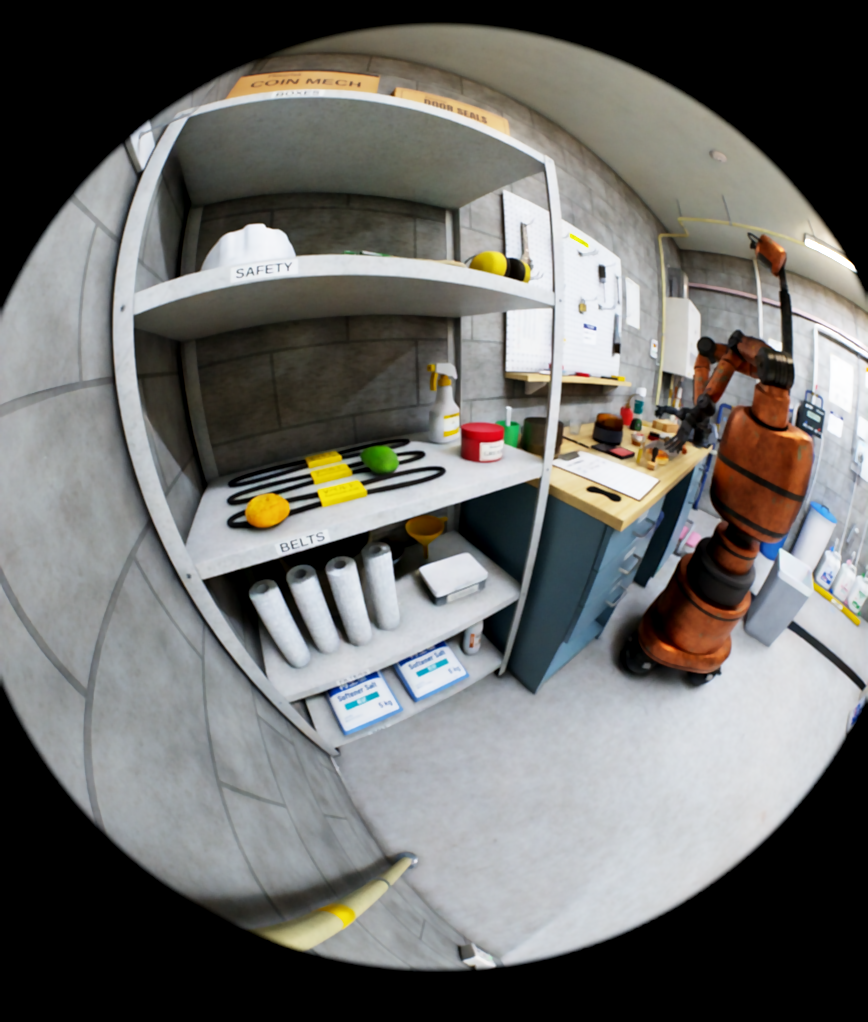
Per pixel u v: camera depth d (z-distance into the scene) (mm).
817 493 965
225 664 378
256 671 444
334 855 216
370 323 685
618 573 777
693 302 1629
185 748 143
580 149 623
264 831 143
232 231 380
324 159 290
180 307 224
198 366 497
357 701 802
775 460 434
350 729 732
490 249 744
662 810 364
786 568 827
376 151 296
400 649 662
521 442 1035
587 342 1126
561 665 990
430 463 651
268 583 517
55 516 85
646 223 1079
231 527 417
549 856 355
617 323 1172
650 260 1229
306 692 539
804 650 562
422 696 864
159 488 265
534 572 847
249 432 634
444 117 194
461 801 603
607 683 958
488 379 956
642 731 711
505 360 956
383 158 326
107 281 111
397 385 801
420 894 258
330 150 262
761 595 909
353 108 144
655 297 1393
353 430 787
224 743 225
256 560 382
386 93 249
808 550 956
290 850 145
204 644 332
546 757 721
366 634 659
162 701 156
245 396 594
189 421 533
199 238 340
